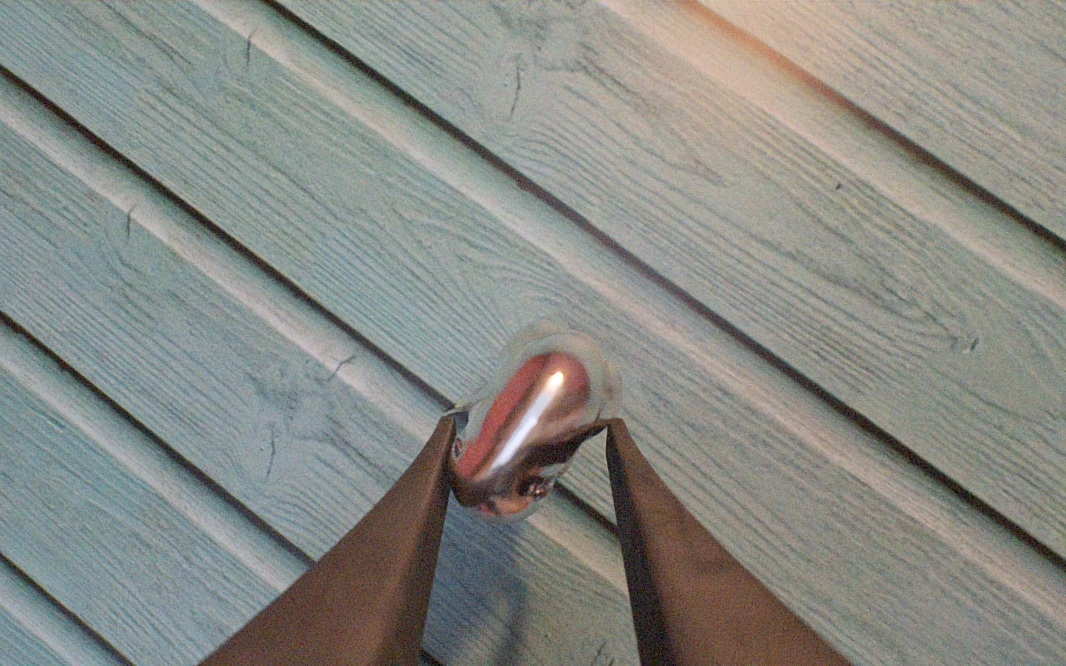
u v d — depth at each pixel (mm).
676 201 195
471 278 204
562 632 204
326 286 210
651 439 198
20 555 228
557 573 203
